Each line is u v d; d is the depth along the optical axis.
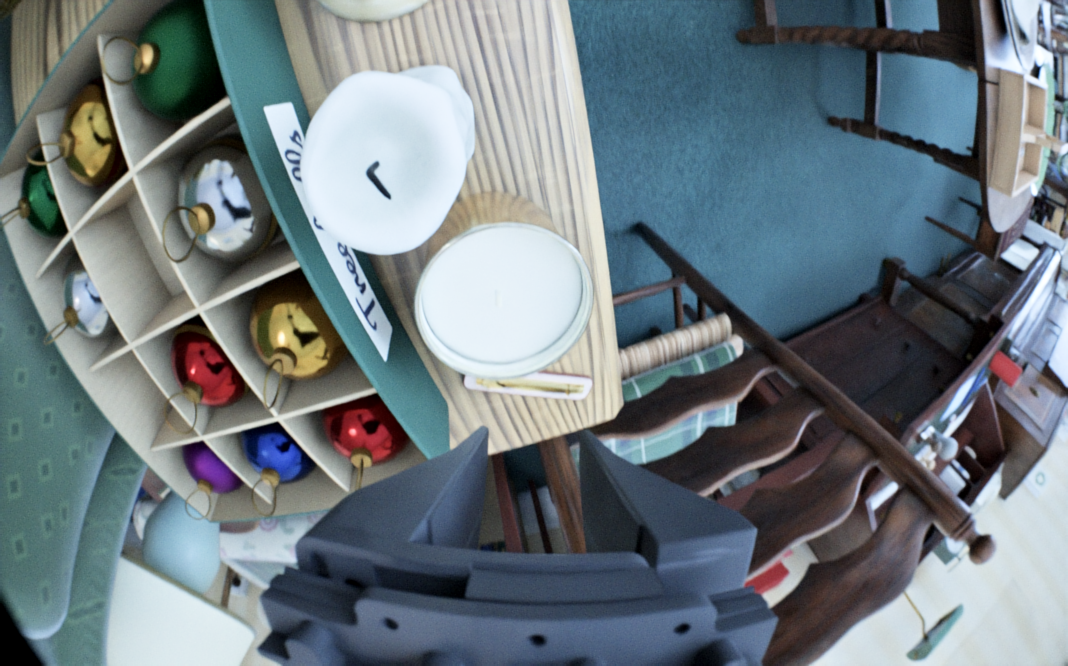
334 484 0.216
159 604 0.174
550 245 0.178
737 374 0.534
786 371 0.533
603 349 0.278
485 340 0.192
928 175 1.324
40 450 0.079
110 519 0.166
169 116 0.106
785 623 0.212
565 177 0.216
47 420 0.099
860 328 1.313
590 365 0.282
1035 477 0.598
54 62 0.074
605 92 0.885
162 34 0.080
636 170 0.994
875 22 0.926
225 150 0.121
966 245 1.752
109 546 0.144
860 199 1.250
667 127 0.959
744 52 0.905
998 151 0.321
